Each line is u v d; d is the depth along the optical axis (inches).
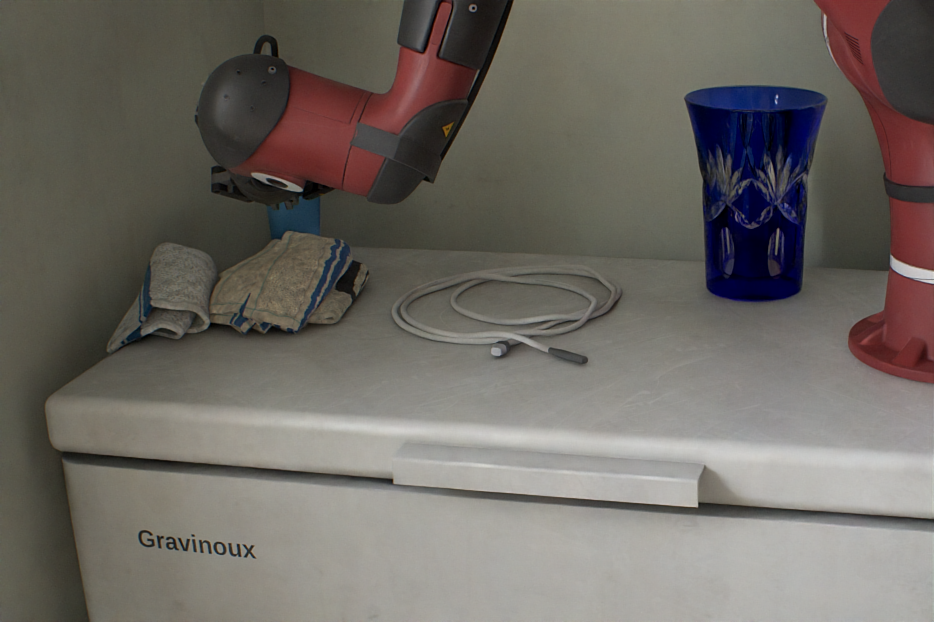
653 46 70.87
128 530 55.33
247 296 60.08
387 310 63.02
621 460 50.35
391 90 48.82
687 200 73.26
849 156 71.16
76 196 58.18
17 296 54.63
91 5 57.82
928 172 54.30
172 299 59.30
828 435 50.55
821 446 49.74
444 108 48.53
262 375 55.89
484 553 52.93
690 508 51.45
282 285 60.39
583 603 52.95
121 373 56.16
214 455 53.29
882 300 64.18
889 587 50.74
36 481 56.69
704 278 67.06
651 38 70.75
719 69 70.74
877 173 71.22
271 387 54.72
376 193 49.24
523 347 58.66
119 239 61.79
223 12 69.17
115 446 53.93
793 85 70.42
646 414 52.27
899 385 54.86
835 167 71.46
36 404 56.41
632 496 49.48
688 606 52.28
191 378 55.62
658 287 65.83
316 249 62.27
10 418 54.69
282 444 52.63
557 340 59.41
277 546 54.36
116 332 59.70
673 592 52.19
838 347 58.65
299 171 48.94
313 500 53.39
